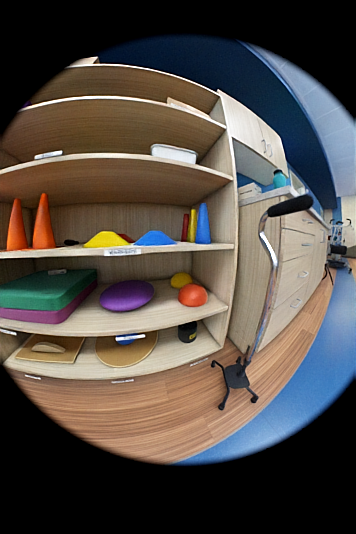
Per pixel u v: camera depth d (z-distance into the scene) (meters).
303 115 0.510
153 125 0.339
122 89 0.252
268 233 0.379
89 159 0.214
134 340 0.489
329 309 0.554
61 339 0.355
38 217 0.235
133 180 0.380
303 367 0.263
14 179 0.140
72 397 0.162
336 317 0.441
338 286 0.829
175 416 0.194
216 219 0.517
